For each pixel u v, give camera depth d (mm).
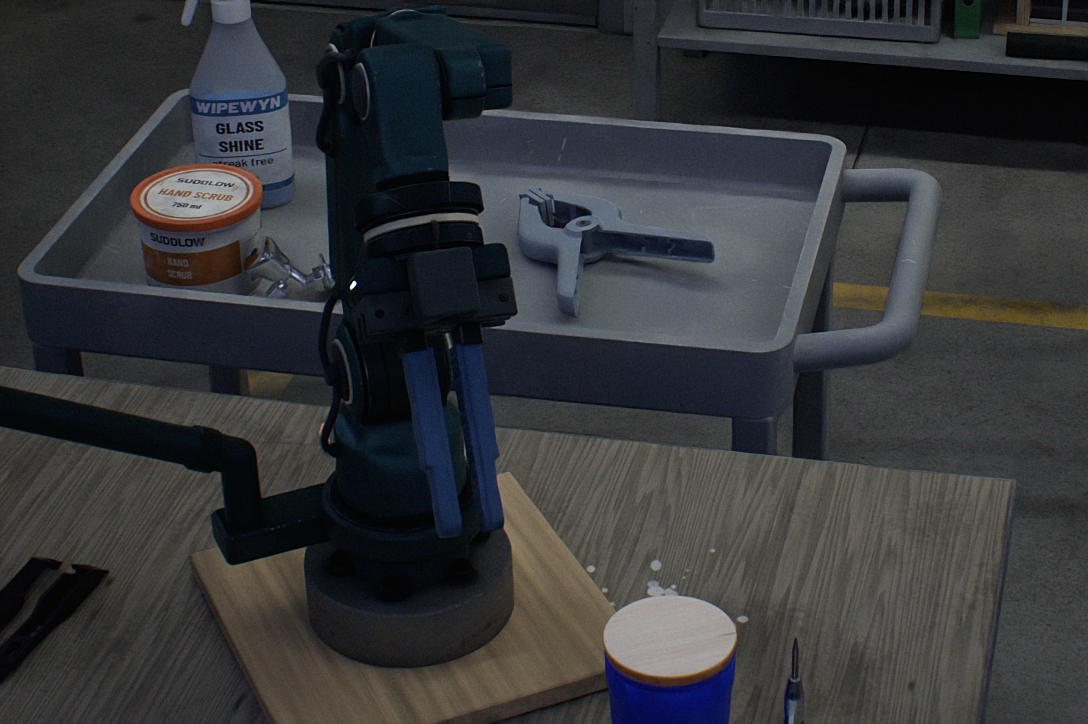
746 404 1992
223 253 2114
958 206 4020
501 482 1831
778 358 1978
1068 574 3078
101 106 4374
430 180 1265
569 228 2206
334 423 1620
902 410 3442
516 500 1809
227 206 2119
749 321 2124
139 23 4728
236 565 1729
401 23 1391
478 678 1614
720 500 1843
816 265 2128
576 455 1899
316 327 2034
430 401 1243
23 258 3842
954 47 4077
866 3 4146
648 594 1733
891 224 3962
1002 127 4299
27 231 3927
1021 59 4032
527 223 2233
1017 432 3387
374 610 1609
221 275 2122
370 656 1622
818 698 1624
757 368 1976
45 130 4280
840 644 1679
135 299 2055
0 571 1746
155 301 2052
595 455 1899
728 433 3387
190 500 1836
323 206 2322
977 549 1783
